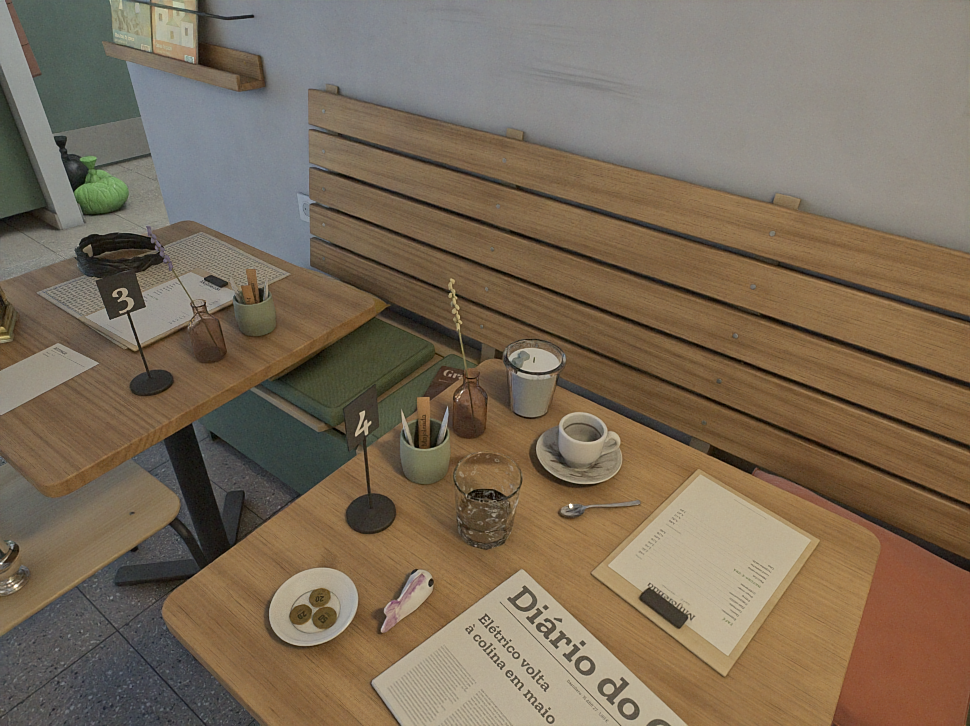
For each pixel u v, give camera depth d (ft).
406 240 5.022
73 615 4.696
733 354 3.770
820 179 3.272
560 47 3.781
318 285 3.980
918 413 3.297
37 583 3.247
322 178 5.340
